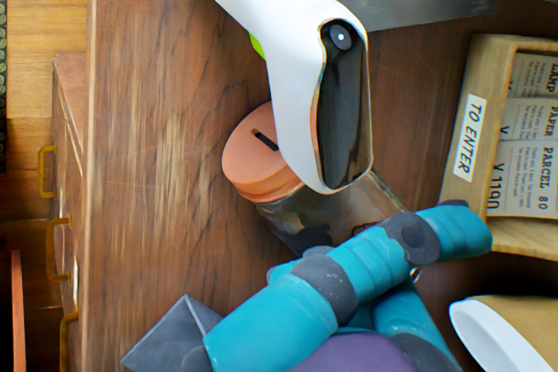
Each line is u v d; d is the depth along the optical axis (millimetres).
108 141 330
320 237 287
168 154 341
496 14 386
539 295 408
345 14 202
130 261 346
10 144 1036
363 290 143
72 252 632
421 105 381
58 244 822
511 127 391
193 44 333
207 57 337
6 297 956
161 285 354
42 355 1123
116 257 343
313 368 123
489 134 360
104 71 323
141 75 329
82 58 994
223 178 352
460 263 414
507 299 401
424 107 382
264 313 136
